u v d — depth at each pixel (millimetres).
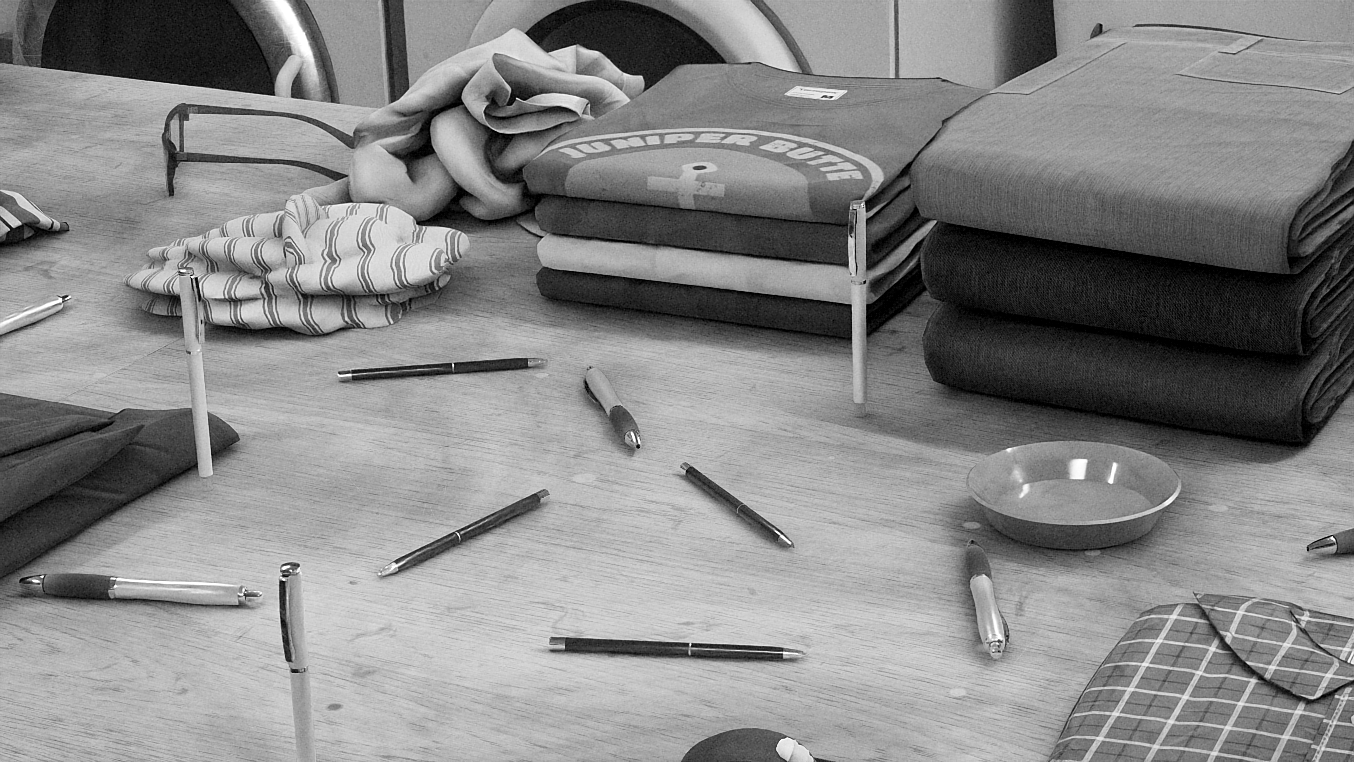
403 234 2149
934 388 1922
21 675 1584
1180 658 1486
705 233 2017
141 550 1729
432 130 2271
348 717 1525
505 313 2084
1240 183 1784
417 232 2153
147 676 1577
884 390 1922
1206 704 1440
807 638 1591
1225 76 2002
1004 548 1689
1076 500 1735
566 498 1778
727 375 1957
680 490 1783
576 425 1885
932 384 1929
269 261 2076
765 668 1560
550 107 2234
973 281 1869
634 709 1522
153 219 2314
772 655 1565
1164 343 1846
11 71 2744
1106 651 1564
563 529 1735
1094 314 1837
